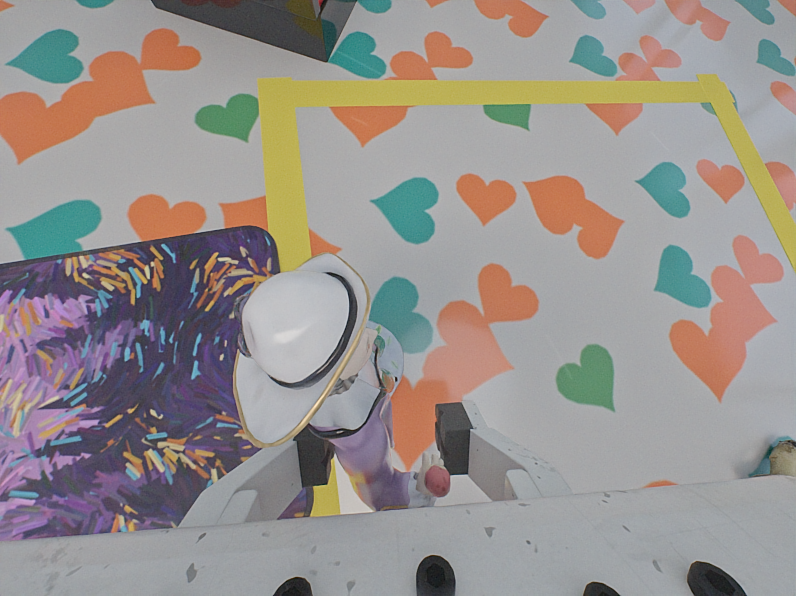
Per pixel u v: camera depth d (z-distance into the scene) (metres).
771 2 0.399
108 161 0.229
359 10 0.303
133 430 0.183
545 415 0.219
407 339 0.221
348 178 0.250
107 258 0.208
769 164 0.316
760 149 0.320
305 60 0.278
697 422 0.231
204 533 0.050
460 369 0.220
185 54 0.264
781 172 0.315
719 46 0.359
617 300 0.251
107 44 0.257
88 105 0.240
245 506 0.062
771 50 0.370
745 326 0.259
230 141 0.246
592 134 0.296
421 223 0.248
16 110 0.231
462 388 0.217
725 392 0.241
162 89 0.252
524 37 0.322
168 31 0.268
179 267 0.212
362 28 0.297
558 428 0.217
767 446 0.233
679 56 0.345
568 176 0.279
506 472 0.077
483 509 0.054
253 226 0.226
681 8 0.370
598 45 0.333
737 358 0.250
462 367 0.221
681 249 0.273
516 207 0.263
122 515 0.172
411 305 0.228
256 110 0.257
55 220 0.213
